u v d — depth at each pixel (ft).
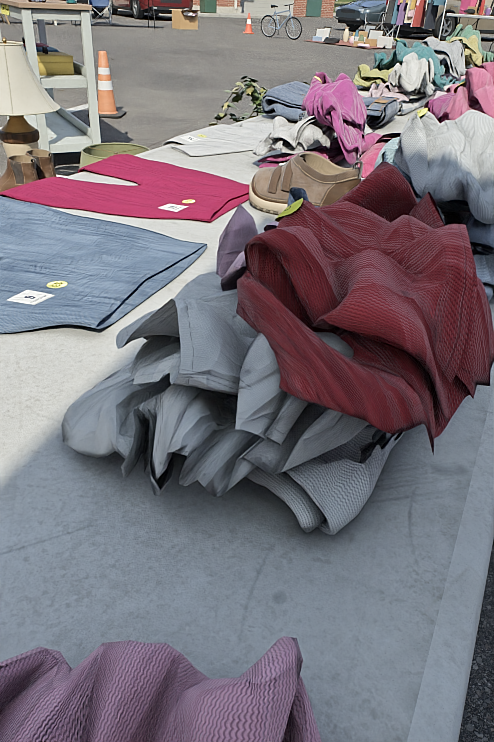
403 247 1.229
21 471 1.279
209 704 0.687
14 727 0.713
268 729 0.677
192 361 1.075
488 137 2.147
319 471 1.159
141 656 0.765
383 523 1.200
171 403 1.120
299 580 1.073
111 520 1.173
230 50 34.870
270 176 2.836
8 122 8.546
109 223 2.601
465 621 1.020
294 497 1.139
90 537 1.135
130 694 0.737
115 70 23.975
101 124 14.517
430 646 0.975
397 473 1.329
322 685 0.911
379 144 3.145
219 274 1.499
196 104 17.733
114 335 1.796
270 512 1.211
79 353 1.699
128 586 1.046
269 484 1.193
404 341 1.004
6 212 2.637
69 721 0.717
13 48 7.967
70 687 0.747
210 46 36.720
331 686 0.911
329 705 0.886
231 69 26.261
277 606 1.026
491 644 3.161
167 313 1.172
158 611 1.007
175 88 20.400
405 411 0.992
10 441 1.361
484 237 2.371
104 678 0.758
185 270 2.237
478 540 1.175
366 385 0.981
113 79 21.631
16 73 8.049
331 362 1.009
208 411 1.118
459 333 1.137
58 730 0.701
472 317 1.157
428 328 1.105
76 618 0.989
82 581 1.050
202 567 1.088
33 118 12.761
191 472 1.081
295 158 2.734
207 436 1.103
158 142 13.110
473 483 1.313
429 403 1.081
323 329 1.122
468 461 1.375
